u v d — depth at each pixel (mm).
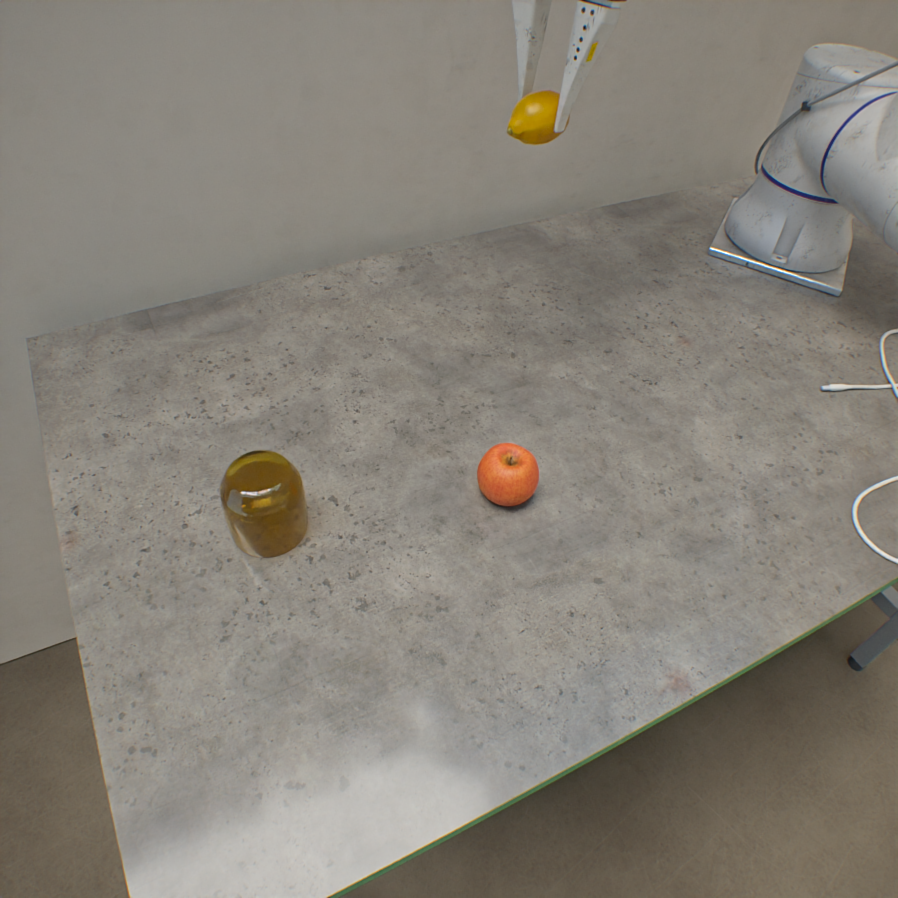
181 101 826
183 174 889
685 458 783
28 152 786
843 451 804
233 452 755
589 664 608
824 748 1363
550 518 716
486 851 1214
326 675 590
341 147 963
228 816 510
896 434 830
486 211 1158
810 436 819
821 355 928
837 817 1272
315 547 677
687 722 1391
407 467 753
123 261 933
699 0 1049
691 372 887
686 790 1299
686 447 795
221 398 811
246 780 528
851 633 1545
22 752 1281
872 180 831
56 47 726
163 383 823
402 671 596
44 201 832
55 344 863
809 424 833
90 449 748
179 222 932
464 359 880
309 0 810
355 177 1005
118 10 729
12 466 1078
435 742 556
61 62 739
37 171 805
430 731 562
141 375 831
